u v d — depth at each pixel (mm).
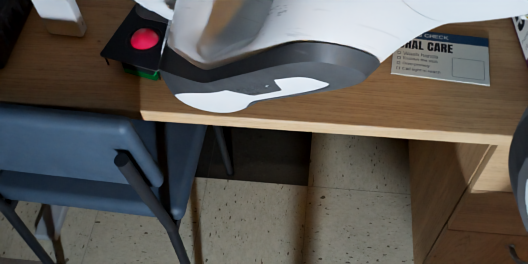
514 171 163
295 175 1579
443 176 1129
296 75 321
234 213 1519
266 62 327
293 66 309
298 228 1484
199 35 433
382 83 815
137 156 789
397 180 1554
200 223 1506
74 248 1481
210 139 1666
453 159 1057
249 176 1585
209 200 1546
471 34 863
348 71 303
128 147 760
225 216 1515
